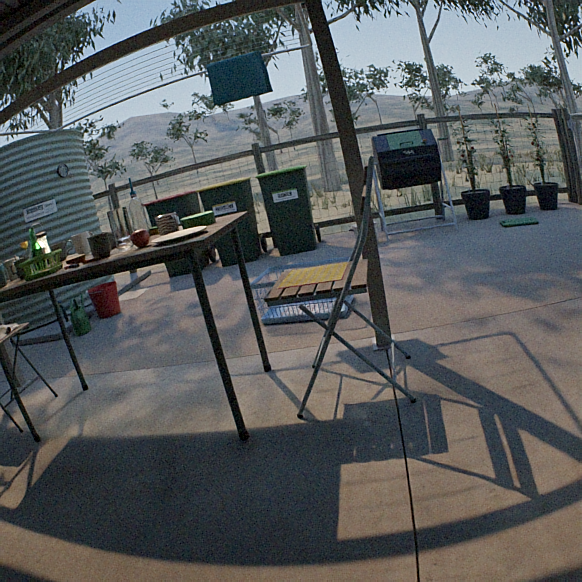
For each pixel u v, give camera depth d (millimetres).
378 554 912
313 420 1582
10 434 1831
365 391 1696
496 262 2851
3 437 1802
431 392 1569
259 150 4773
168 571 956
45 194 3587
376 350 2017
